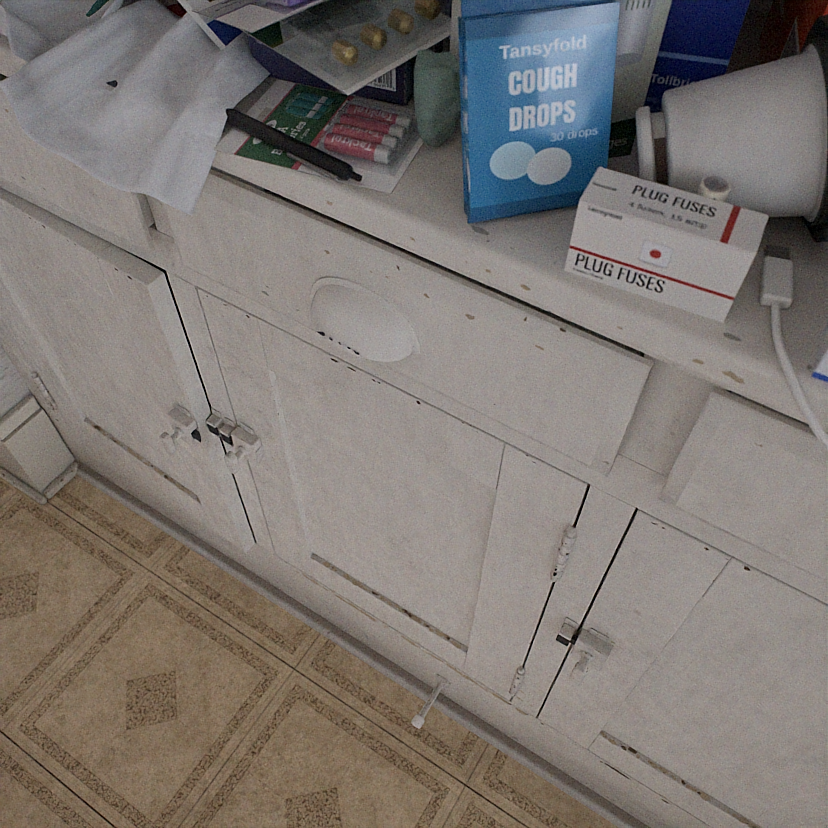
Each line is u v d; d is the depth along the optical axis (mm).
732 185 389
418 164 467
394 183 454
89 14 558
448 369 529
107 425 1142
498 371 500
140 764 1101
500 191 420
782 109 369
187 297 717
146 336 781
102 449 1229
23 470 1295
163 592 1258
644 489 538
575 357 451
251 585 1257
